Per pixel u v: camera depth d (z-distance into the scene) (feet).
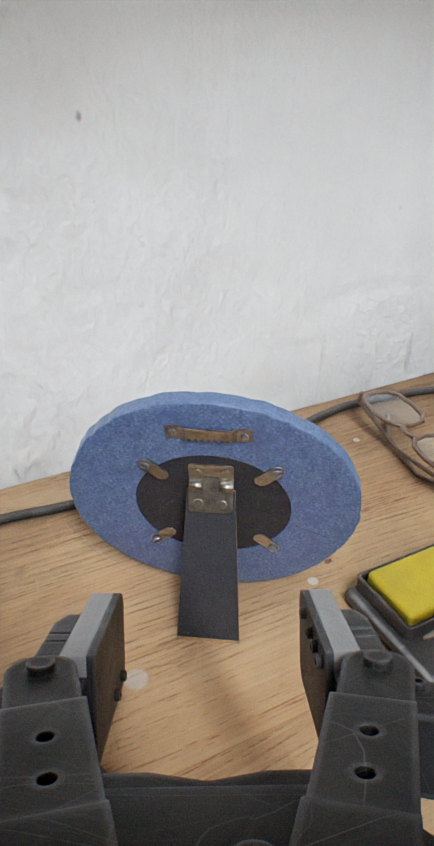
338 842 0.201
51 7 1.176
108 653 0.445
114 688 0.468
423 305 1.959
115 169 1.360
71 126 1.283
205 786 0.275
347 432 1.769
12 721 0.288
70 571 1.321
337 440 1.736
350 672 0.363
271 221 1.589
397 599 1.148
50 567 1.330
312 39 1.425
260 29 1.363
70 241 1.386
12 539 1.401
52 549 1.375
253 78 1.405
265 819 0.252
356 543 1.395
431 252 1.875
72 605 1.244
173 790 0.271
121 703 1.067
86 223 1.384
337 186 1.628
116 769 0.973
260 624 1.207
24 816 0.218
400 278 1.867
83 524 1.444
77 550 1.373
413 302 1.934
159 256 1.496
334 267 1.742
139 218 1.432
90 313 1.483
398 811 0.218
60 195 1.333
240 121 1.436
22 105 1.227
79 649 0.405
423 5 1.506
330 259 1.723
